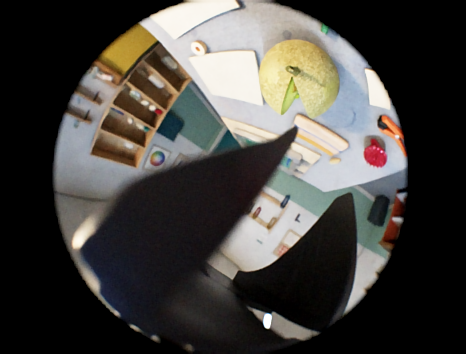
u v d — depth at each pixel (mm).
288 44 82
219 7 73
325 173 525
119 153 1417
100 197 1339
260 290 58
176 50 248
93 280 355
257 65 215
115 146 1312
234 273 1891
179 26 134
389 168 150
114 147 1304
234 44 181
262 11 70
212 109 2581
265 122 473
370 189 1246
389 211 832
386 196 907
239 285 78
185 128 2294
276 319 1010
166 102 1586
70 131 547
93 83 546
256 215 2170
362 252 1123
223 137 3025
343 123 211
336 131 254
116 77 608
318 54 70
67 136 521
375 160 163
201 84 425
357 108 143
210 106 2484
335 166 405
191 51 243
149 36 523
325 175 543
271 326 856
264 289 56
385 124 88
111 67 474
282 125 418
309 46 70
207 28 145
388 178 707
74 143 681
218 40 180
